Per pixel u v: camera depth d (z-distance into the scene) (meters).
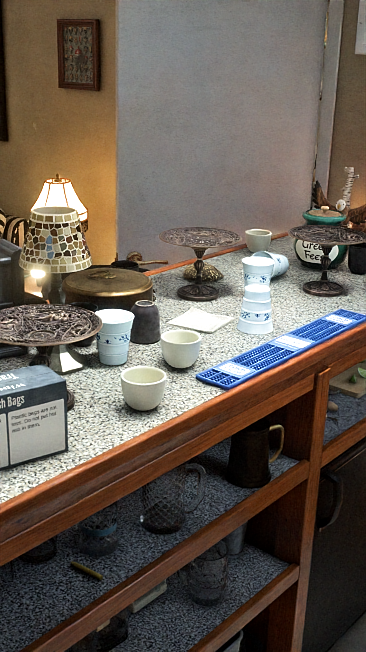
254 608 1.818
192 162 2.913
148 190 2.887
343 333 1.862
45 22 3.896
